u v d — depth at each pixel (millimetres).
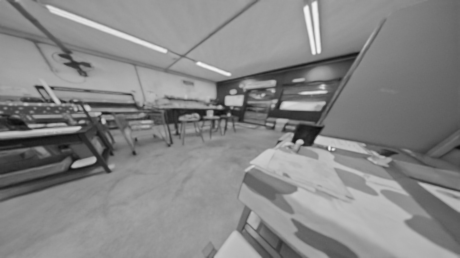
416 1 907
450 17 375
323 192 225
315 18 1073
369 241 146
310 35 1323
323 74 2065
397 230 160
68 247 442
